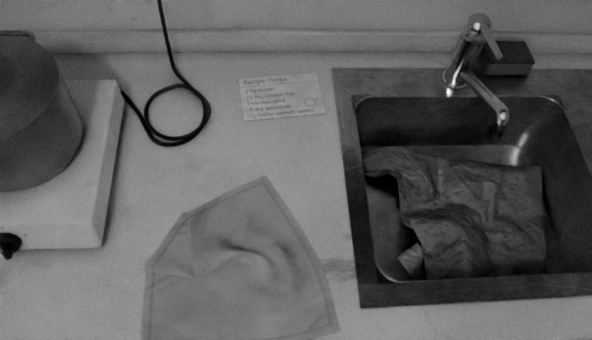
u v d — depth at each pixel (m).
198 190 0.839
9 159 0.656
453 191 1.042
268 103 0.945
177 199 0.827
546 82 1.015
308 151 0.893
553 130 1.018
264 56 1.009
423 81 0.995
